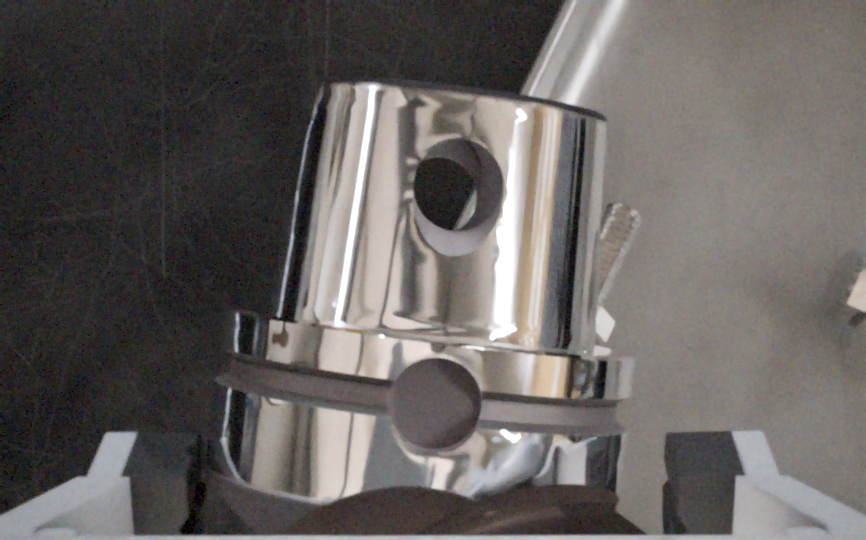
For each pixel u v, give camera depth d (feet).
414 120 0.771
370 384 0.752
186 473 0.802
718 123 1.112
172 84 1.157
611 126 1.117
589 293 0.813
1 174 1.157
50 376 1.132
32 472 1.123
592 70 1.123
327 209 0.788
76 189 1.151
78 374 1.131
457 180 1.130
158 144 1.151
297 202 0.810
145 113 1.155
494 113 0.770
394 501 0.747
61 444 1.124
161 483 0.800
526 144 0.775
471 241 0.773
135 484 0.800
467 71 1.141
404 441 0.742
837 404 1.078
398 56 1.147
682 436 0.834
